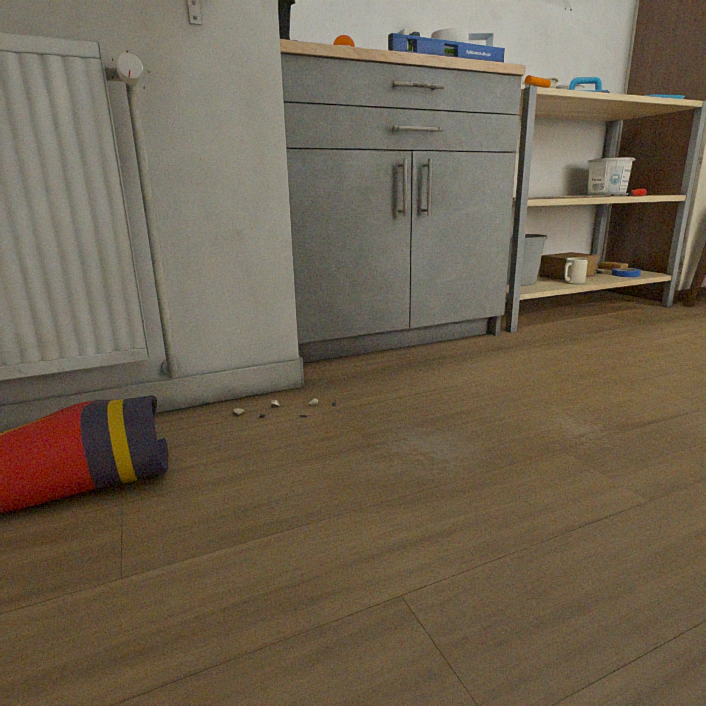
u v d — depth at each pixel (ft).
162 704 1.678
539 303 7.536
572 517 2.592
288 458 3.234
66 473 2.703
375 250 4.852
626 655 1.819
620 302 7.485
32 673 1.799
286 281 4.137
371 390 4.327
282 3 4.679
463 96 4.788
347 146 4.455
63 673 1.796
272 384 4.298
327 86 4.241
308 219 4.492
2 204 2.890
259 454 3.292
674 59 6.798
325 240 4.613
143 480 3.017
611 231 8.071
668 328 6.044
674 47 6.776
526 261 6.312
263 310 4.124
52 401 3.616
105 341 3.311
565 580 2.175
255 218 3.892
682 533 2.455
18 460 2.666
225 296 3.962
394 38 4.418
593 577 2.188
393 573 2.236
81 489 2.764
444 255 5.197
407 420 3.741
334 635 1.927
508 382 4.444
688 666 1.772
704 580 2.158
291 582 2.196
